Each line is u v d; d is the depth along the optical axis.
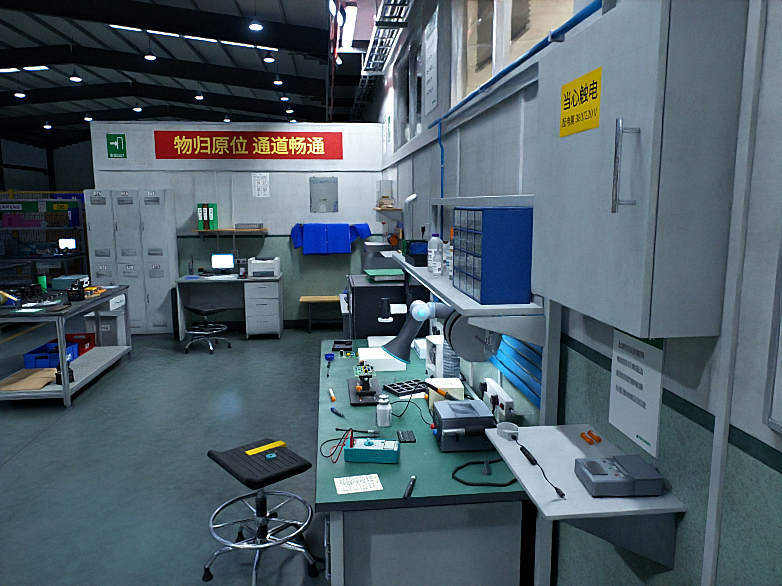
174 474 3.446
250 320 6.746
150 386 5.105
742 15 0.960
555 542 1.842
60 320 4.409
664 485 1.231
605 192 1.144
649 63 0.981
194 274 7.112
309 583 2.454
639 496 1.193
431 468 1.880
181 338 6.723
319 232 7.169
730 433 1.025
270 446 2.612
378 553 1.782
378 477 1.820
